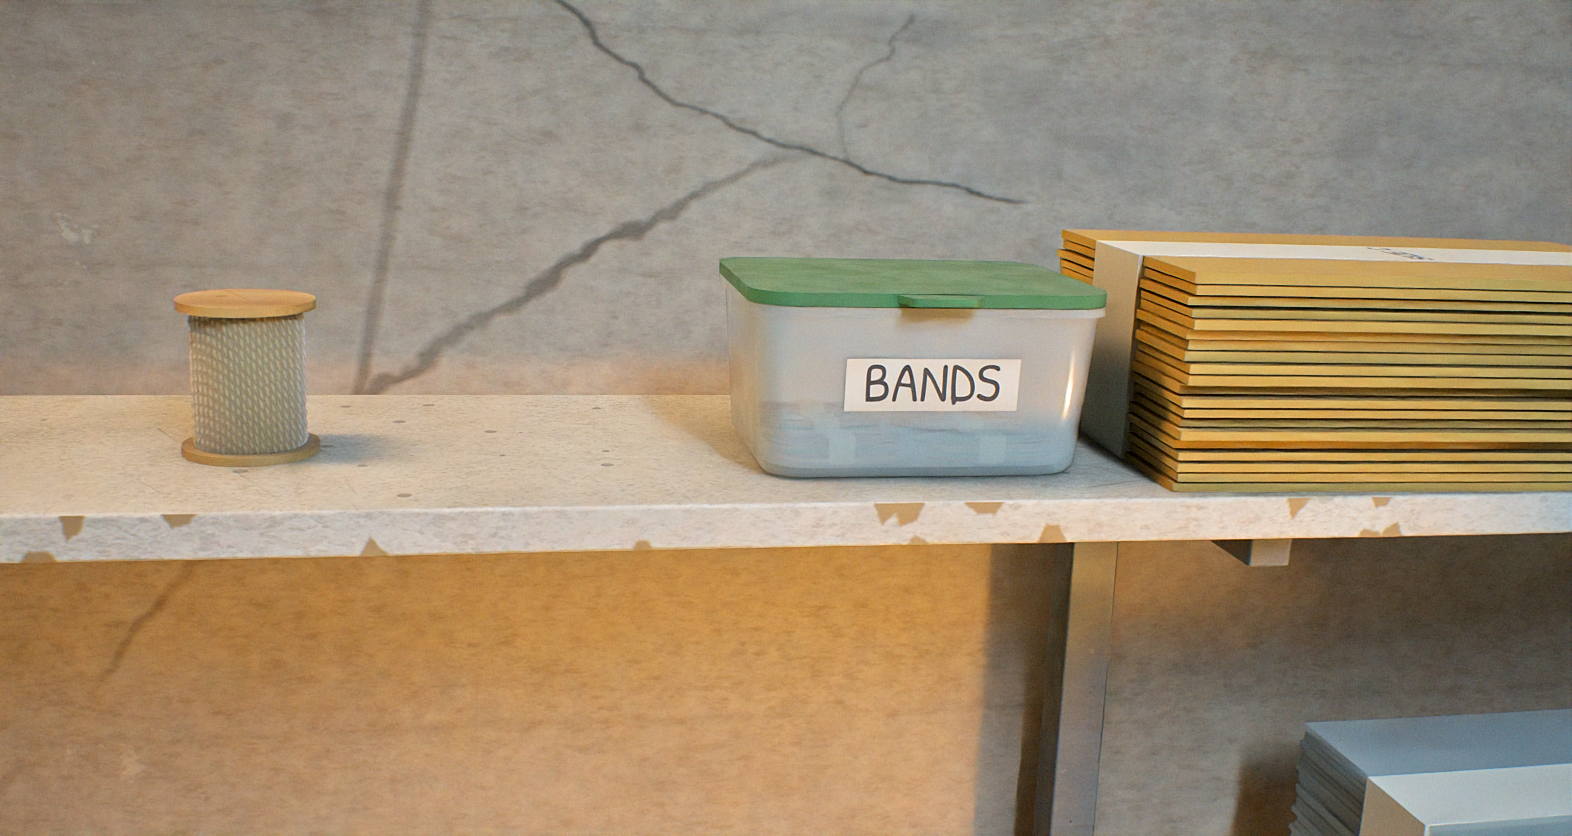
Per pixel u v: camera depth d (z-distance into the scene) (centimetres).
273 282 86.2
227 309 66.0
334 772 93.3
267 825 93.2
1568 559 106.6
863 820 100.8
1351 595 103.9
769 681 97.3
